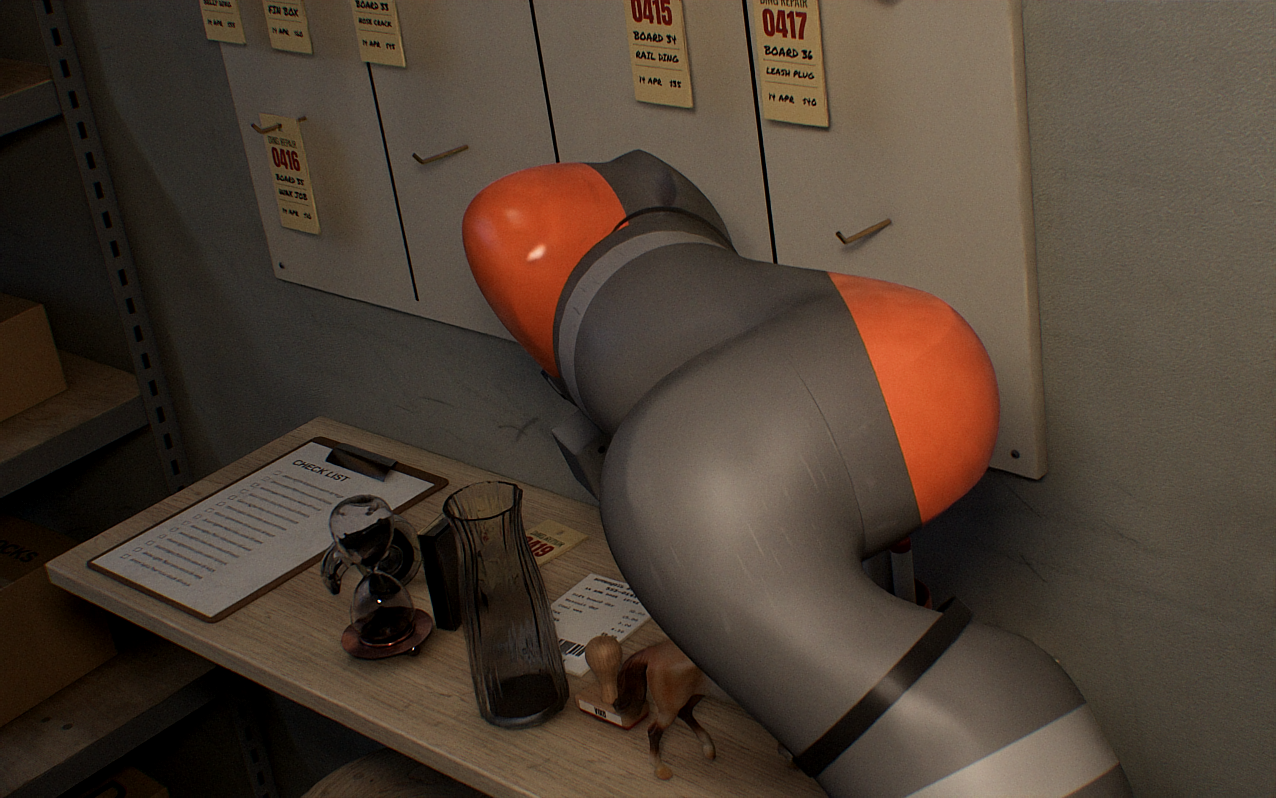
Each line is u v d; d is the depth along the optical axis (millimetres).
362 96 1990
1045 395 1576
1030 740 950
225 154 2241
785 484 976
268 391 2394
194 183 2311
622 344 1152
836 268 1646
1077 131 1452
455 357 2101
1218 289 1427
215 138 2241
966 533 1698
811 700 968
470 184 1931
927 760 949
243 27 2080
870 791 967
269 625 1914
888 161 1560
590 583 1895
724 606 974
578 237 1328
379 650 1816
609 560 1935
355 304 2188
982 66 1462
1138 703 1645
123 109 2350
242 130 2162
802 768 1005
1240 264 1406
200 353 2468
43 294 2693
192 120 2258
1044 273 1526
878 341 1003
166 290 2460
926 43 1488
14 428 2462
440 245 2005
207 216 2322
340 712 1780
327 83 2021
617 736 1670
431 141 1944
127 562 2060
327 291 2181
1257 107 1346
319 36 1997
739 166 1673
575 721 1699
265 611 1939
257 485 2178
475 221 1349
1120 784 972
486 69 1843
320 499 2127
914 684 957
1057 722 961
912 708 953
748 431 981
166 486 2682
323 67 2014
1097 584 1621
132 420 2501
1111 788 962
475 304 2006
